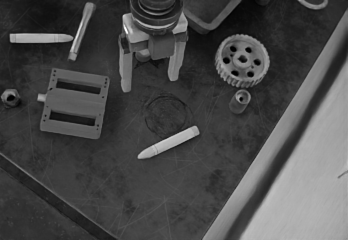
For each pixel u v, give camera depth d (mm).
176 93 1037
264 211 924
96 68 1042
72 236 1829
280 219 743
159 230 951
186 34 781
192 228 956
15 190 1865
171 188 977
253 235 870
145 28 723
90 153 987
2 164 1722
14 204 1849
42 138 990
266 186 1112
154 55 748
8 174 1738
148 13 750
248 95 997
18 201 1853
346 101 827
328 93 1094
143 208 962
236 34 1058
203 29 1053
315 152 815
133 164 986
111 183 972
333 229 473
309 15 1120
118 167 982
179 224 957
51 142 988
